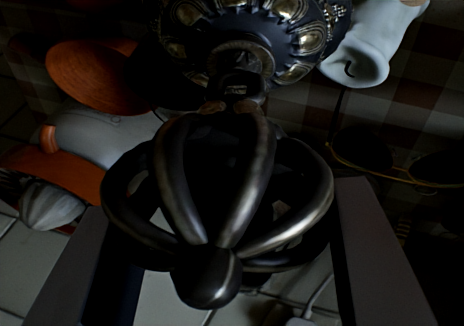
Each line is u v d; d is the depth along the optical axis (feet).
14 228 2.315
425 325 0.207
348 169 1.869
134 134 1.844
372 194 0.289
